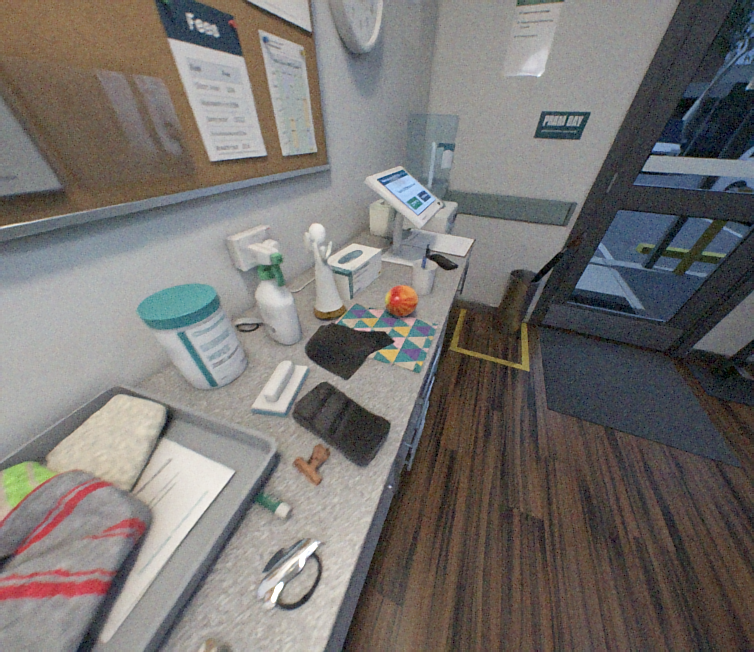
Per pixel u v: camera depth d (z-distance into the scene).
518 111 1.444
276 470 0.365
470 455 1.276
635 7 1.120
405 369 0.522
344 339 0.550
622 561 0.976
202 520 0.315
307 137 0.698
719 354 1.761
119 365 0.446
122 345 0.443
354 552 0.298
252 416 0.431
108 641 0.240
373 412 0.442
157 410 0.389
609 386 1.637
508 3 1.240
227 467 0.364
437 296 0.748
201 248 0.526
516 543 1.011
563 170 1.518
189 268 0.514
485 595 0.896
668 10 1.095
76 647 0.220
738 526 1.073
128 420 0.379
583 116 1.361
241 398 0.458
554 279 1.872
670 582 0.934
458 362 1.777
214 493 0.334
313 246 0.541
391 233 1.109
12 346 0.333
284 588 0.273
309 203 0.797
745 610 0.883
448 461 1.251
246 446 0.387
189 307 0.389
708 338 1.740
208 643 0.240
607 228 1.609
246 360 0.519
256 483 0.332
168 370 0.504
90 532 0.284
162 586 0.270
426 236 1.138
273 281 0.500
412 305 0.618
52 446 0.368
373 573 0.933
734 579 0.944
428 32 1.307
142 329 0.465
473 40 1.352
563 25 1.218
